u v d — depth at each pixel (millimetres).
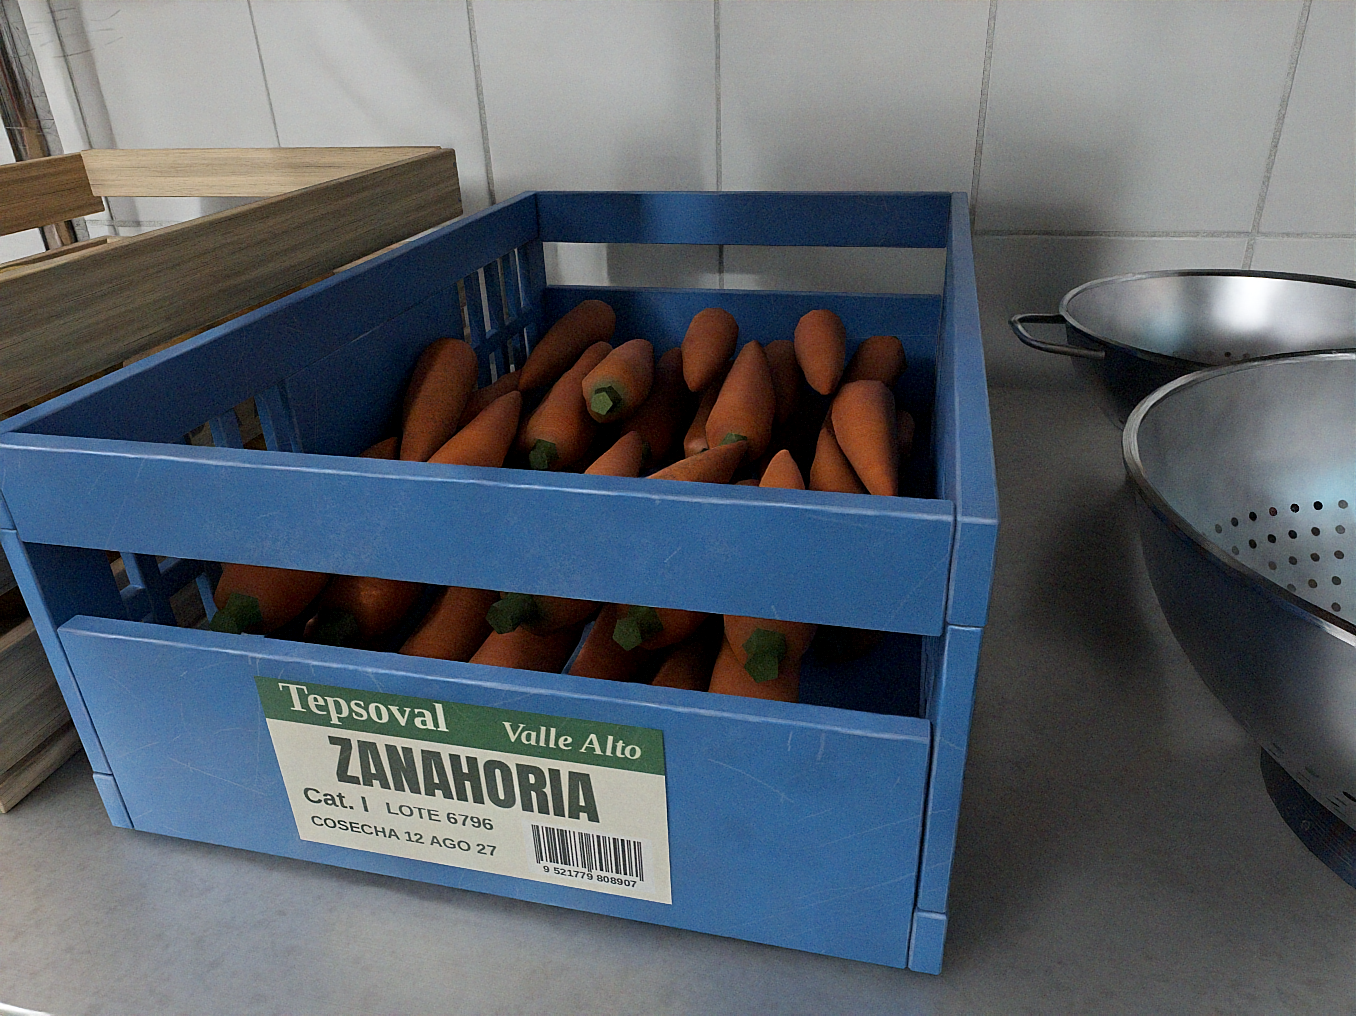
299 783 324
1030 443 657
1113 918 315
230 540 282
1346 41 649
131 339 417
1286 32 654
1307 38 653
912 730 259
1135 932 310
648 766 282
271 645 305
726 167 782
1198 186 708
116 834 365
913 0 698
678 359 618
